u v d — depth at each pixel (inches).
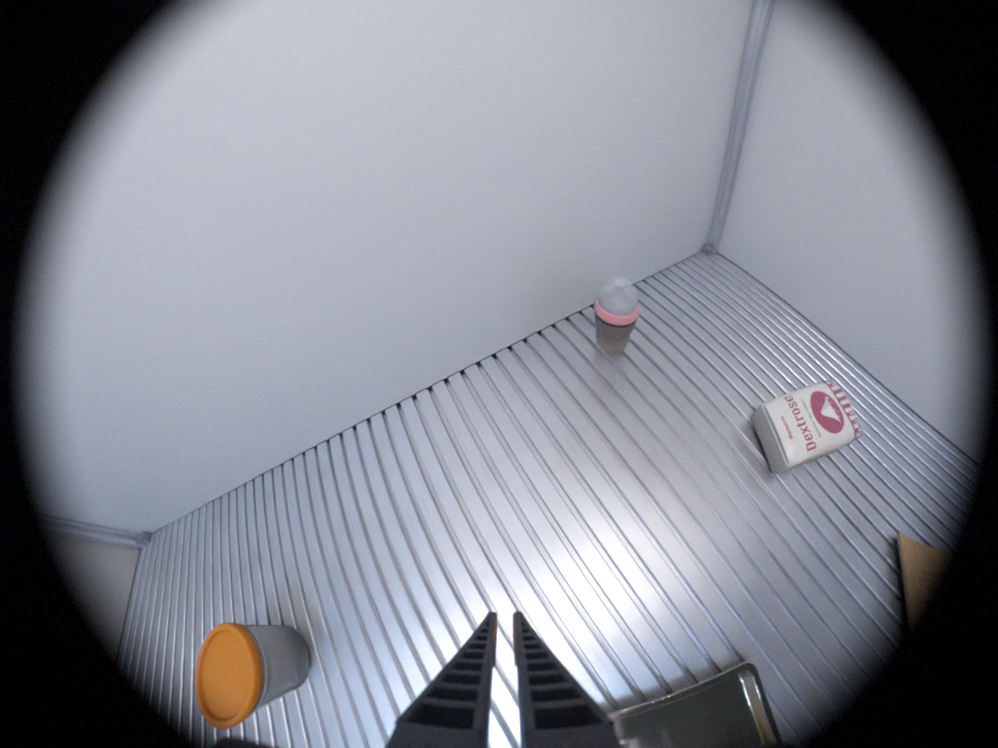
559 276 20.61
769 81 11.77
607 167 15.74
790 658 6.48
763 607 8.53
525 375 21.17
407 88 8.52
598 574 12.39
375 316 15.85
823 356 16.73
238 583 12.60
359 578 13.44
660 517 13.59
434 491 17.28
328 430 19.56
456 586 13.03
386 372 18.93
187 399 11.43
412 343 18.46
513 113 11.26
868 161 9.12
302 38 5.28
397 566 14.20
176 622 10.10
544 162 13.98
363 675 9.64
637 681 8.10
